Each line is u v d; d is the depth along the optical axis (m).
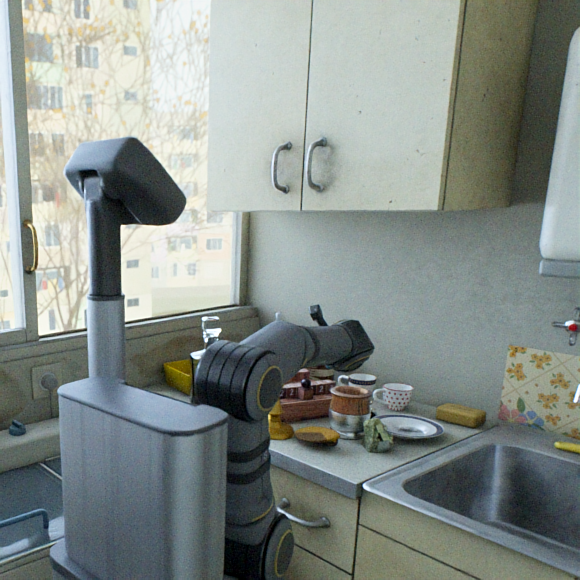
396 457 1.214
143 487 0.631
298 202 1.408
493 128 1.193
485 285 1.351
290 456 1.237
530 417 1.314
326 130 1.319
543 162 1.225
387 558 1.102
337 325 0.922
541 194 1.236
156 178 0.757
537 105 1.218
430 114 1.134
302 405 1.417
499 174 1.238
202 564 0.631
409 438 1.299
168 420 0.614
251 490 0.784
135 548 0.660
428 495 1.169
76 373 1.594
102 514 0.696
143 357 1.702
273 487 1.308
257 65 1.444
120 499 0.665
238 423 0.743
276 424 1.340
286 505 1.277
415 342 1.506
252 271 1.911
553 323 1.144
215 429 0.605
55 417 1.587
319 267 1.703
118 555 0.686
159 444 0.600
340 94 1.279
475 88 1.135
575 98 1.014
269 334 0.785
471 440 1.284
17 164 1.414
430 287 1.453
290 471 1.239
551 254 1.081
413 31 1.136
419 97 1.146
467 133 1.150
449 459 1.202
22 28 1.357
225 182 1.587
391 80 1.185
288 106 1.390
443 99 1.111
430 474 1.163
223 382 0.727
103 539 0.703
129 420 0.628
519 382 1.321
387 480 1.125
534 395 1.301
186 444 0.588
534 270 1.268
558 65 1.180
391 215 1.506
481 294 1.361
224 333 1.849
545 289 1.256
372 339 1.602
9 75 1.375
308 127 1.355
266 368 0.719
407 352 1.527
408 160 1.182
